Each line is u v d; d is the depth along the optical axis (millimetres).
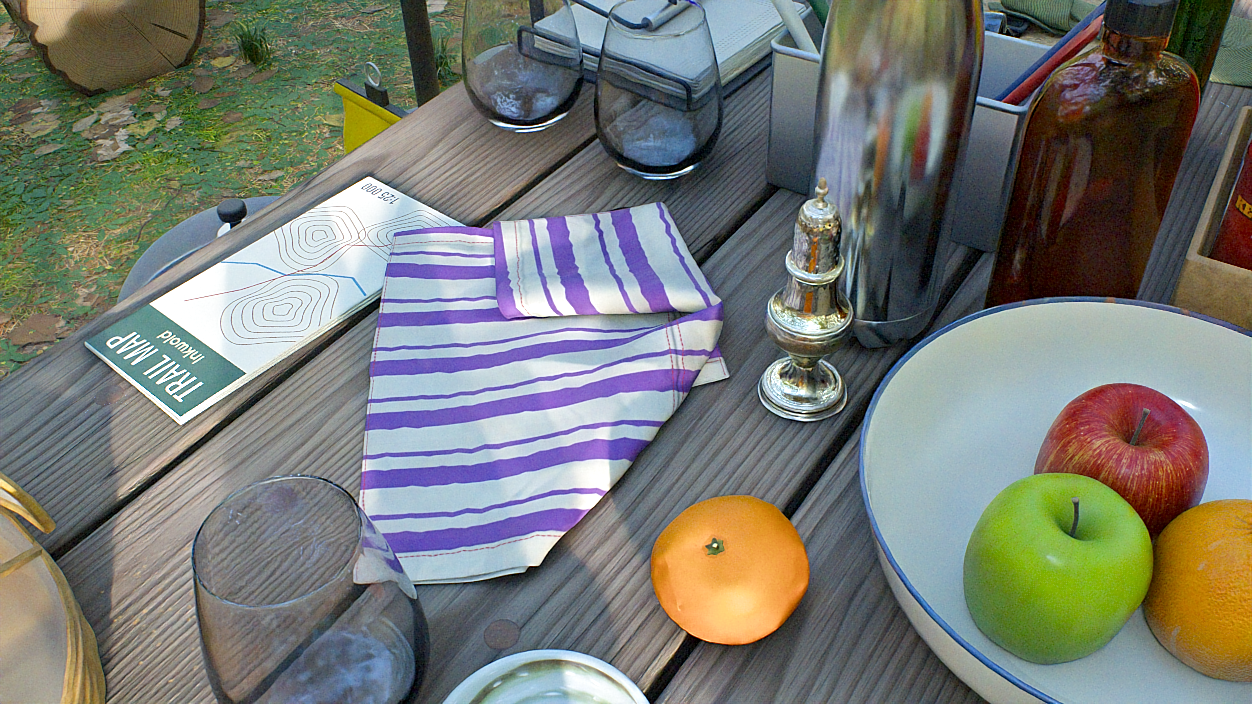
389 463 592
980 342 567
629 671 498
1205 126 826
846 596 525
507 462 587
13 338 1844
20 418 628
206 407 629
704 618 482
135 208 2121
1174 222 737
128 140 2312
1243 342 546
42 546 559
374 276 707
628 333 655
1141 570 455
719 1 941
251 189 2155
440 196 781
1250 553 445
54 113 2406
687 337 626
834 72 549
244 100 2417
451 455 596
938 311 701
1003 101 669
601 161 808
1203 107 846
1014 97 662
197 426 620
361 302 691
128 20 2415
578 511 556
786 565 486
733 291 695
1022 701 414
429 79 2196
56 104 2433
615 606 524
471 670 501
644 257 700
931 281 620
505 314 671
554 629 516
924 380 554
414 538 555
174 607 530
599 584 534
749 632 484
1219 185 680
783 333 576
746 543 488
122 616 526
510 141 832
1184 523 471
